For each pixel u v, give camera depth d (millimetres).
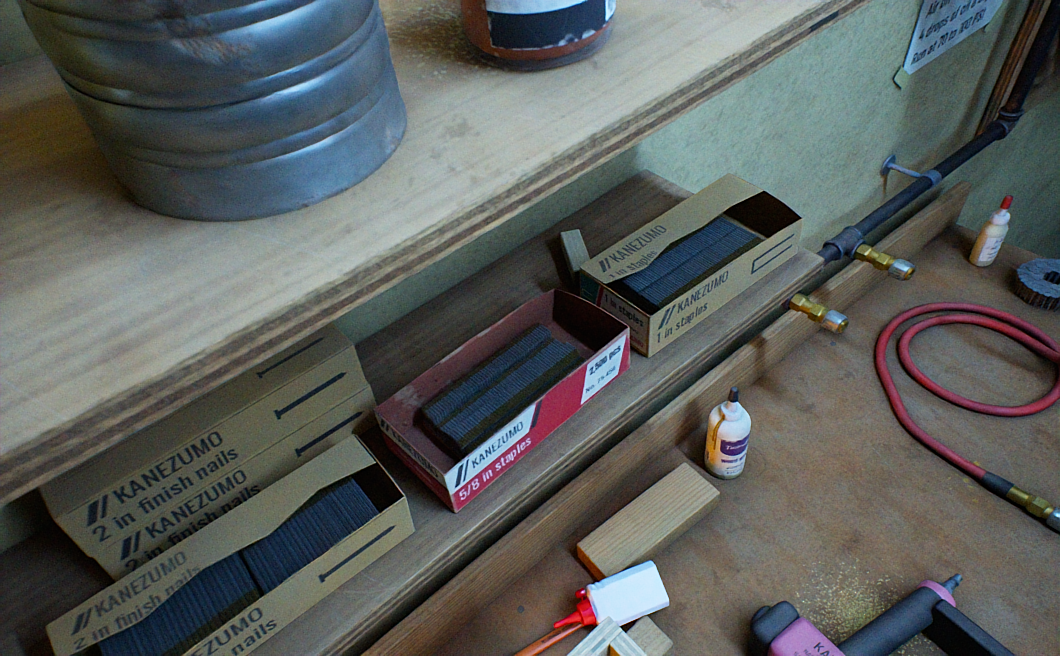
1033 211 1918
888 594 993
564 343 669
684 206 715
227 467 551
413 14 453
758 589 1007
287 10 284
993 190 1657
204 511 559
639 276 687
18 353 278
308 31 291
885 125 1185
